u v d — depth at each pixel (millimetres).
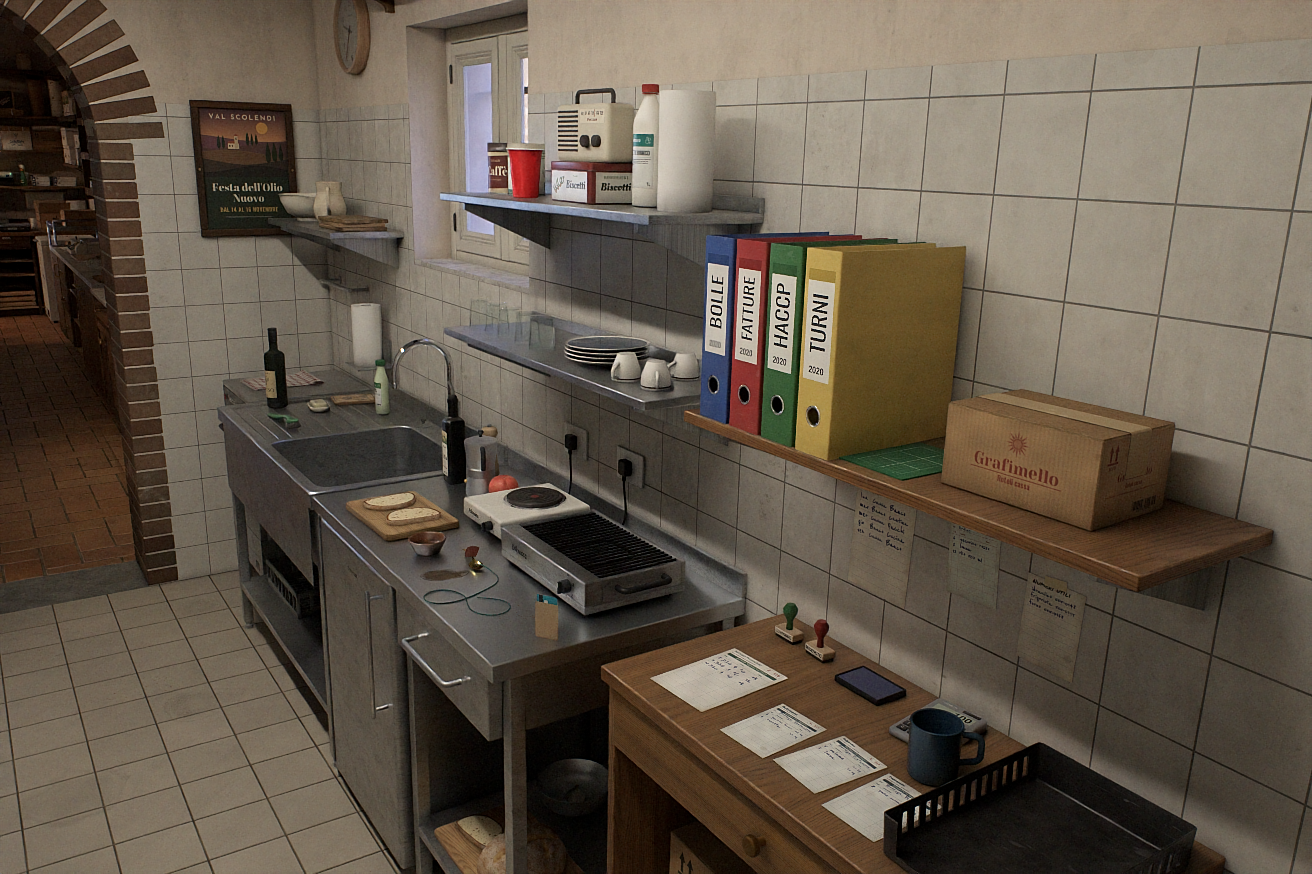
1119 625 1549
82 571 4632
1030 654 1689
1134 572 1191
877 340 1607
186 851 2816
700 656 2000
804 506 2113
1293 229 1279
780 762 1653
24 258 11423
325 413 3867
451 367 3432
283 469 3168
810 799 1562
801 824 1506
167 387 4346
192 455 4465
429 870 2679
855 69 1848
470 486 2936
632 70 2428
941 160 1713
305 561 3108
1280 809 1384
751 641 2067
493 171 2709
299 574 4125
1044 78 1536
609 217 2065
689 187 2040
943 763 1585
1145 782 1547
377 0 3549
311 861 2788
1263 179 1300
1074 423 1365
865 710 1818
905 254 1600
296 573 4117
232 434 3762
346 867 2768
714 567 2386
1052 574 1636
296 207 4121
